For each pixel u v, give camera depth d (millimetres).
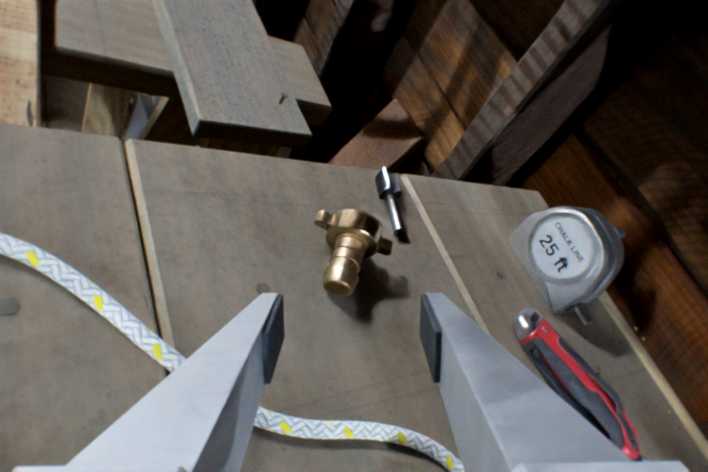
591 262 362
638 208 607
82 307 198
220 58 559
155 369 199
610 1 461
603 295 458
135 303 211
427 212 379
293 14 1287
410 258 333
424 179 407
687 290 547
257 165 306
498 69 749
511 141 611
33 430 166
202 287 233
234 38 600
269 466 201
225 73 547
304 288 267
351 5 845
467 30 797
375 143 953
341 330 263
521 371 117
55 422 171
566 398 322
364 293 289
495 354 126
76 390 180
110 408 182
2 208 205
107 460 85
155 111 793
